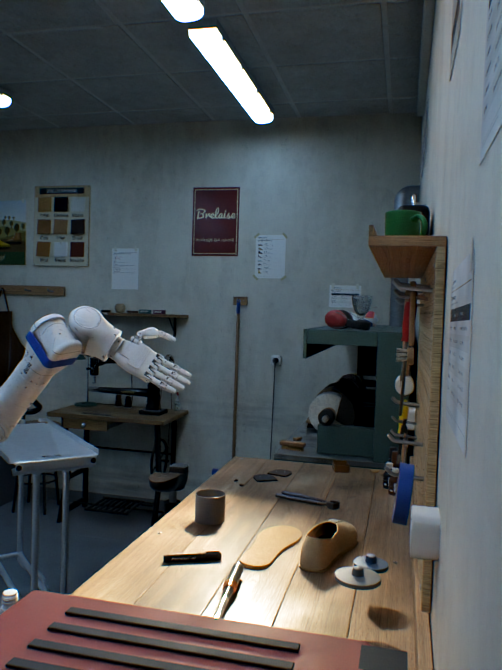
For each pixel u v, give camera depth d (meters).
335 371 4.198
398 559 1.502
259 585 1.336
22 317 4.764
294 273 4.246
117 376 4.586
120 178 4.536
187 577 1.364
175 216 4.442
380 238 1.059
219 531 1.653
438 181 1.455
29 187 4.718
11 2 2.719
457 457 0.718
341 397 2.656
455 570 0.687
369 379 4.145
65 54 3.267
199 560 1.456
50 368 1.370
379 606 1.258
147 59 3.298
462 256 0.759
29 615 0.578
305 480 2.180
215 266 4.381
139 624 0.563
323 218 4.188
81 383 4.659
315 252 4.208
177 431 4.485
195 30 2.829
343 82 3.537
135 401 4.557
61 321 1.390
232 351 4.368
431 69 2.398
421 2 2.605
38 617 0.574
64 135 4.635
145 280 4.511
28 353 1.385
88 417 4.120
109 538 3.989
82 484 4.681
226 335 4.375
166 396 4.497
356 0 2.606
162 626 0.559
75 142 4.615
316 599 1.280
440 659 0.838
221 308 4.379
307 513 1.824
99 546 3.851
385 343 2.451
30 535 3.997
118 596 1.265
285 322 4.271
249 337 4.336
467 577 0.574
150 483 2.307
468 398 0.628
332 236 4.177
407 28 2.845
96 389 4.344
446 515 0.838
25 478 4.798
